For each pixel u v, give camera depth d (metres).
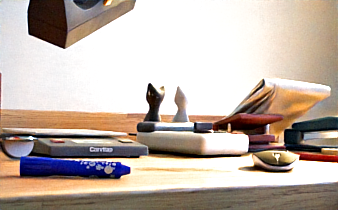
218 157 1.078
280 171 0.855
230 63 1.618
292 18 1.733
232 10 1.619
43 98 1.345
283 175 0.801
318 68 1.790
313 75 1.780
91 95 1.407
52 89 1.356
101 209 0.592
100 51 1.417
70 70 1.378
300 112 1.328
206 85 1.578
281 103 1.297
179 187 0.644
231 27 1.618
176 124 1.164
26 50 1.323
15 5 1.309
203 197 0.656
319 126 1.327
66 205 0.573
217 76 1.596
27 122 1.305
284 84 1.258
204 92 1.575
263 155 0.869
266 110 1.303
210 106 1.586
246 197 0.688
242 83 1.641
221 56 1.602
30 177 0.688
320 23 1.792
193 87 1.557
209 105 1.584
